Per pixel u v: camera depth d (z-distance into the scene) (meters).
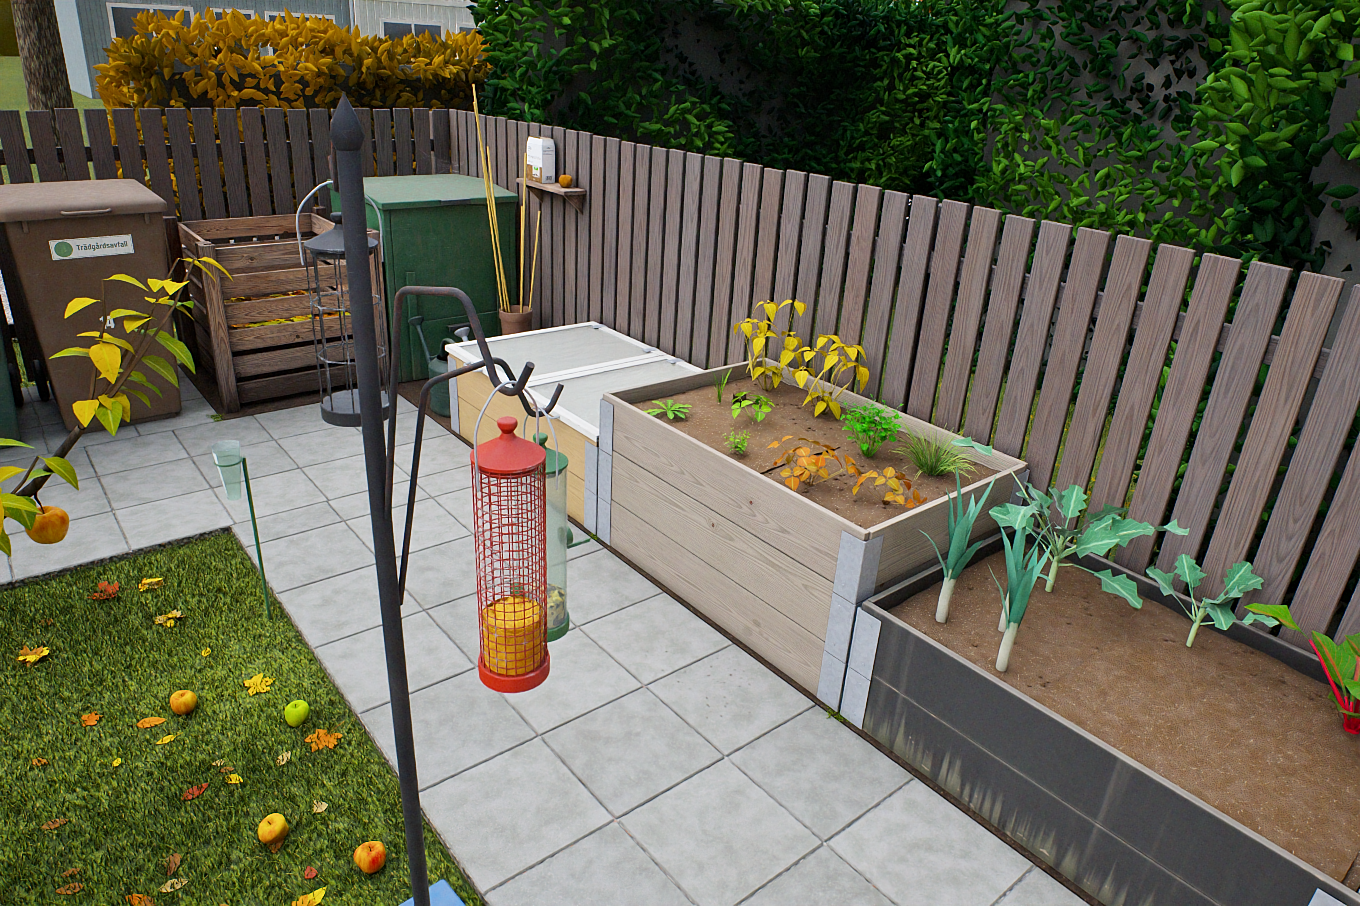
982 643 2.295
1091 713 2.057
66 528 1.481
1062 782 1.983
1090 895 1.989
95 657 2.562
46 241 3.492
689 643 2.775
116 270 3.697
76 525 3.171
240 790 2.151
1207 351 2.305
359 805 2.138
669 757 2.317
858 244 3.117
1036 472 2.777
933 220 2.864
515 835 2.054
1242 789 1.851
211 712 2.391
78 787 2.117
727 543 2.740
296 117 4.703
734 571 2.744
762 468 2.738
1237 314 2.228
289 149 4.756
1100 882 1.962
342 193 0.807
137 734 2.287
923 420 3.071
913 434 3.070
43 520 1.449
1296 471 2.202
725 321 3.750
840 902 1.941
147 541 3.104
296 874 1.945
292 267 4.888
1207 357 2.308
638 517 3.101
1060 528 2.333
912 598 2.468
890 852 2.075
